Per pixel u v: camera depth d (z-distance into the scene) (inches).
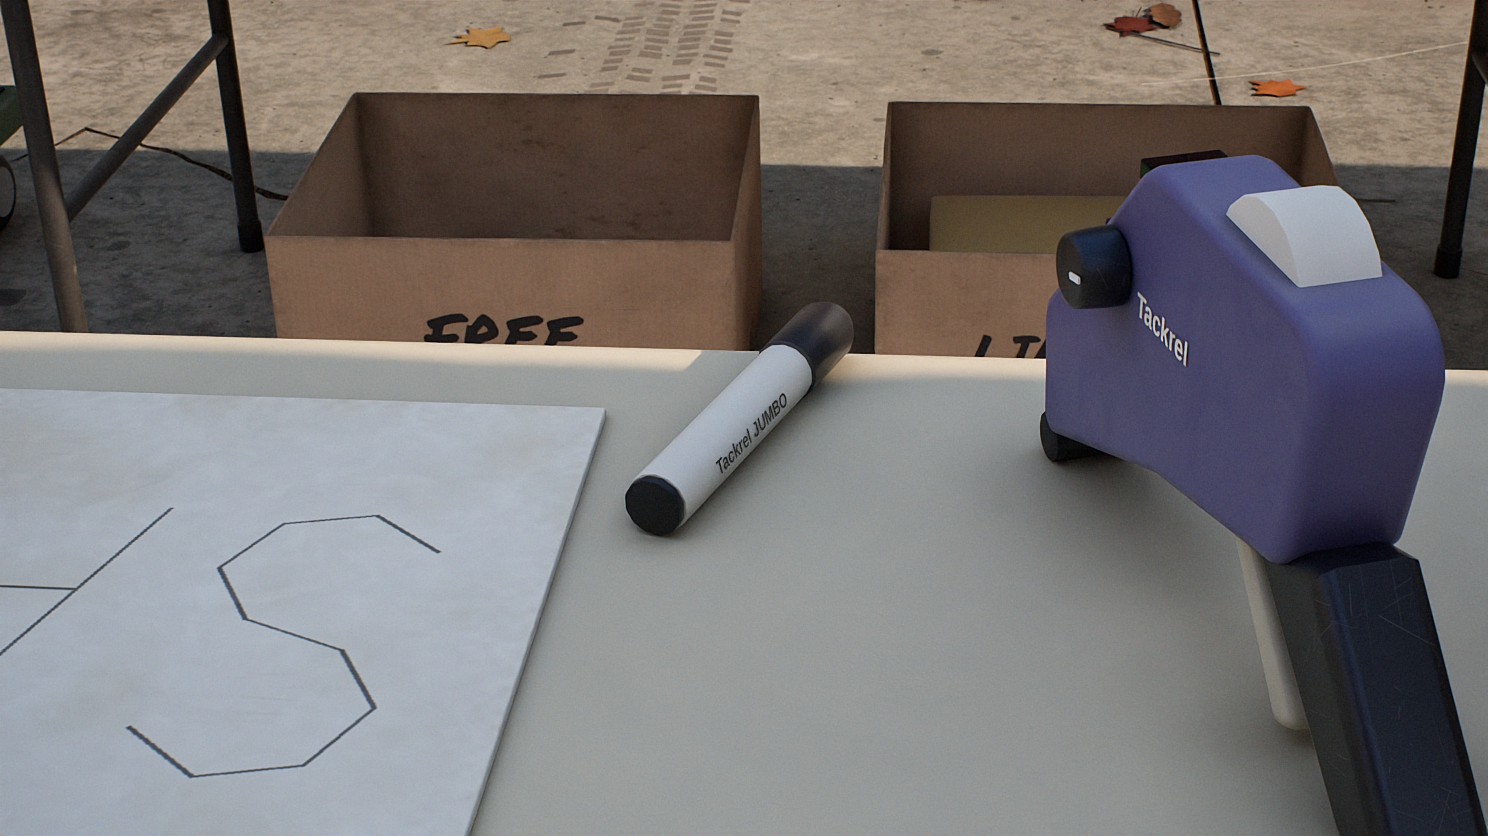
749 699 25.65
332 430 31.11
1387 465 22.80
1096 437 28.01
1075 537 28.61
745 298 91.05
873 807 23.90
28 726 25.18
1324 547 23.38
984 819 23.69
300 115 123.00
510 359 33.27
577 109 98.77
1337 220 22.95
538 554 28.18
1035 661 26.22
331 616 27.02
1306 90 123.73
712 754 24.76
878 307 84.47
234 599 27.39
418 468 30.14
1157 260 25.37
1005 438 30.91
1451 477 29.78
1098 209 94.52
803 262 105.01
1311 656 23.14
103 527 28.94
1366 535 23.42
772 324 99.30
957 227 93.25
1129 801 23.92
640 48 131.75
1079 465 30.22
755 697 25.68
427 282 85.92
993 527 28.86
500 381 32.65
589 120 98.98
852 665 26.21
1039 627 26.84
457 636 26.60
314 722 25.15
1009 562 28.12
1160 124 96.46
